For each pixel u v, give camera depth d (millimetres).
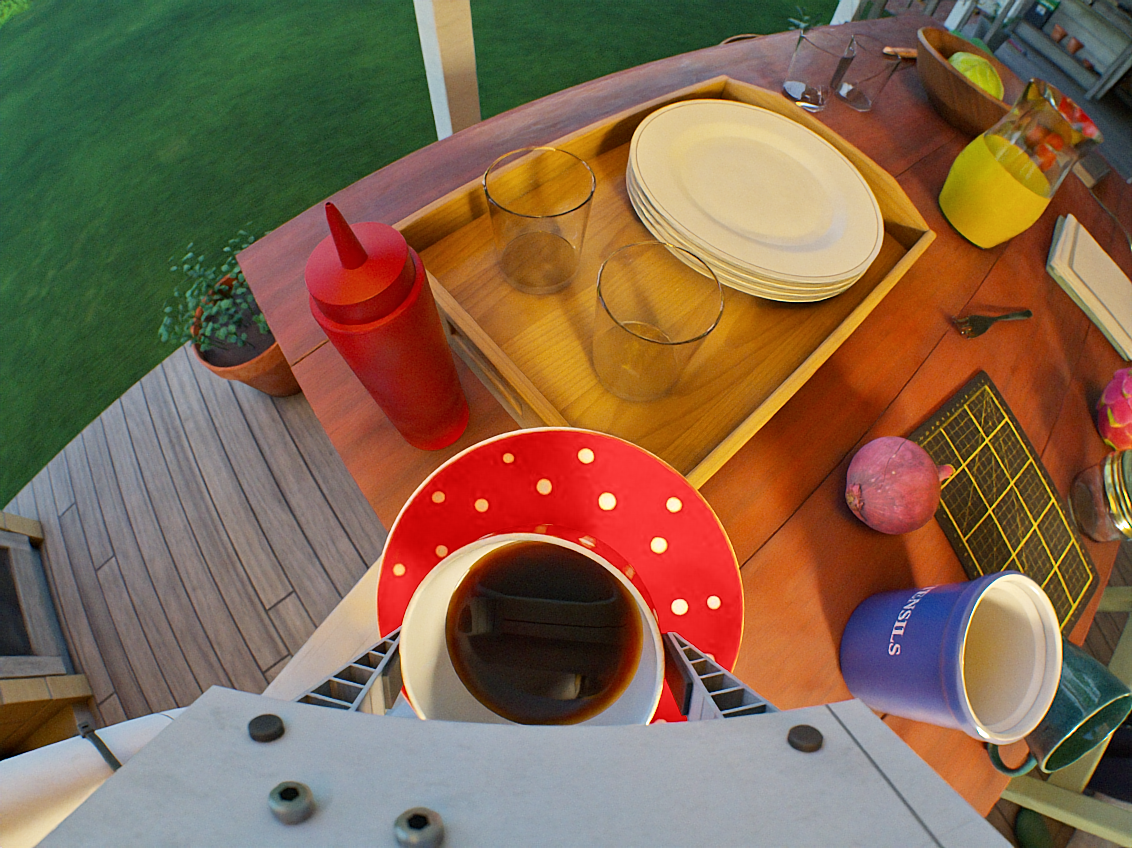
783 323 378
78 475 1036
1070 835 742
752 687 289
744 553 321
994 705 203
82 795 101
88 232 1373
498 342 360
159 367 1163
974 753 265
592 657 157
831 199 389
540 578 163
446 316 314
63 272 1301
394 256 182
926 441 353
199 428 1104
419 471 333
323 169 1448
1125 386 317
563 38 1809
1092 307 424
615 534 197
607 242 399
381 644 137
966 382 381
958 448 353
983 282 432
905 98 573
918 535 328
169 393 1135
